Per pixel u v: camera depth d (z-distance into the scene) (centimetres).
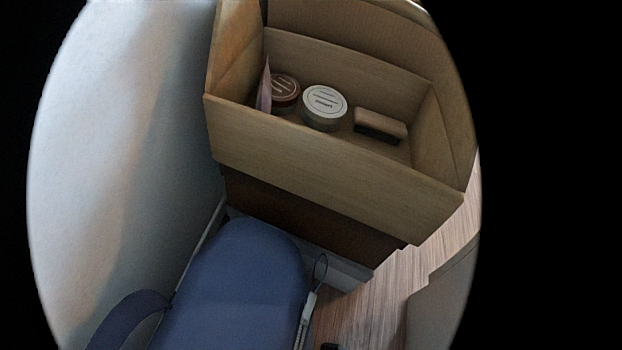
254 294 22.1
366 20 30.3
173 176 30.1
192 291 22.3
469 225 52.8
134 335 30.4
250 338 20.0
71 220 16.6
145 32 18.6
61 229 15.8
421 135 29.5
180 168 31.2
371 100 35.0
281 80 36.2
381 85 32.7
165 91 23.8
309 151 22.9
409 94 31.3
